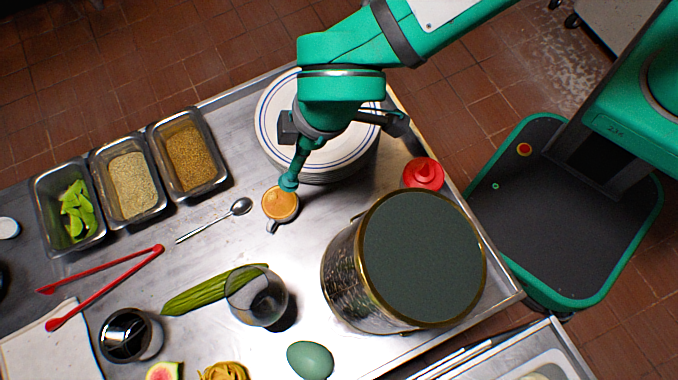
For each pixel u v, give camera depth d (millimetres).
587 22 1887
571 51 1989
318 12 2147
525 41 2023
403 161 905
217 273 842
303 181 875
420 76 1982
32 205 914
